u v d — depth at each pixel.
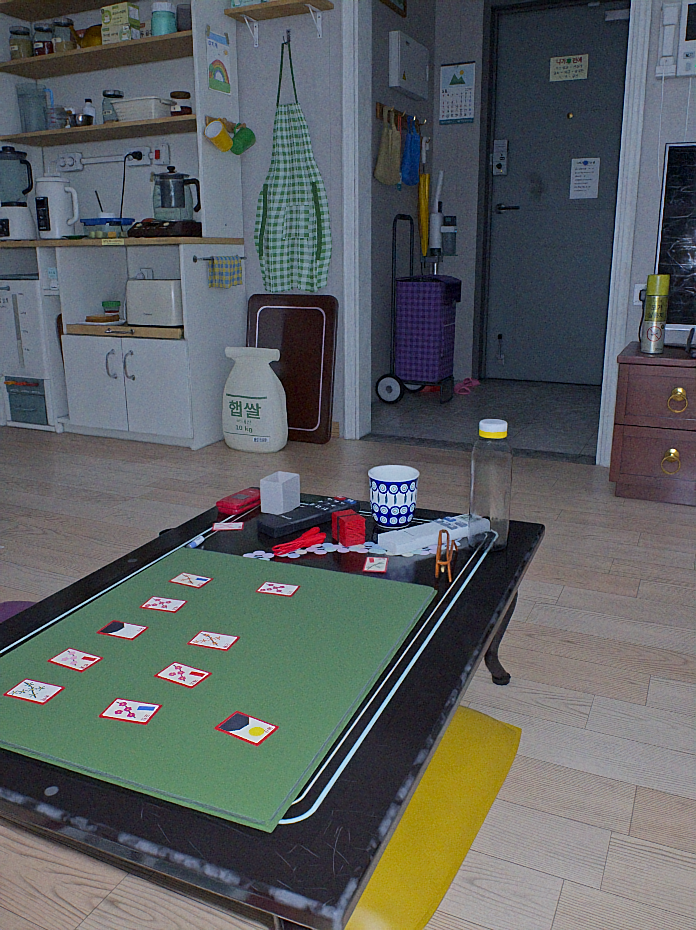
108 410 3.155
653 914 0.894
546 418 3.582
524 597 1.736
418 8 3.948
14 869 0.967
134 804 0.659
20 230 3.233
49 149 3.480
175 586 1.073
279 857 0.600
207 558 1.171
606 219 4.155
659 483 2.324
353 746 0.737
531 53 4.105
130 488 2.555
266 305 3.159
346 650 0.898
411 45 3.767
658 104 2.428
